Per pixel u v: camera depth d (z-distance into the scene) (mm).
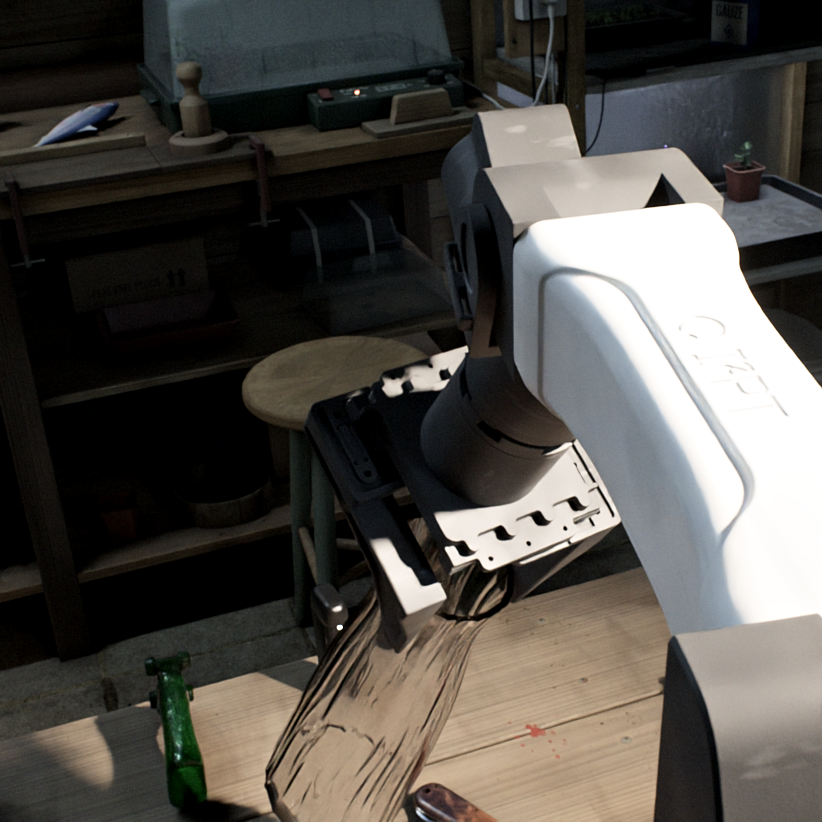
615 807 845
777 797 227
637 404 322
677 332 337
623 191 414
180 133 2108
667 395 316
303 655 2326
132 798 881
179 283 2526
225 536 2377
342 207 2649
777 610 250
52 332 2433
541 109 509
